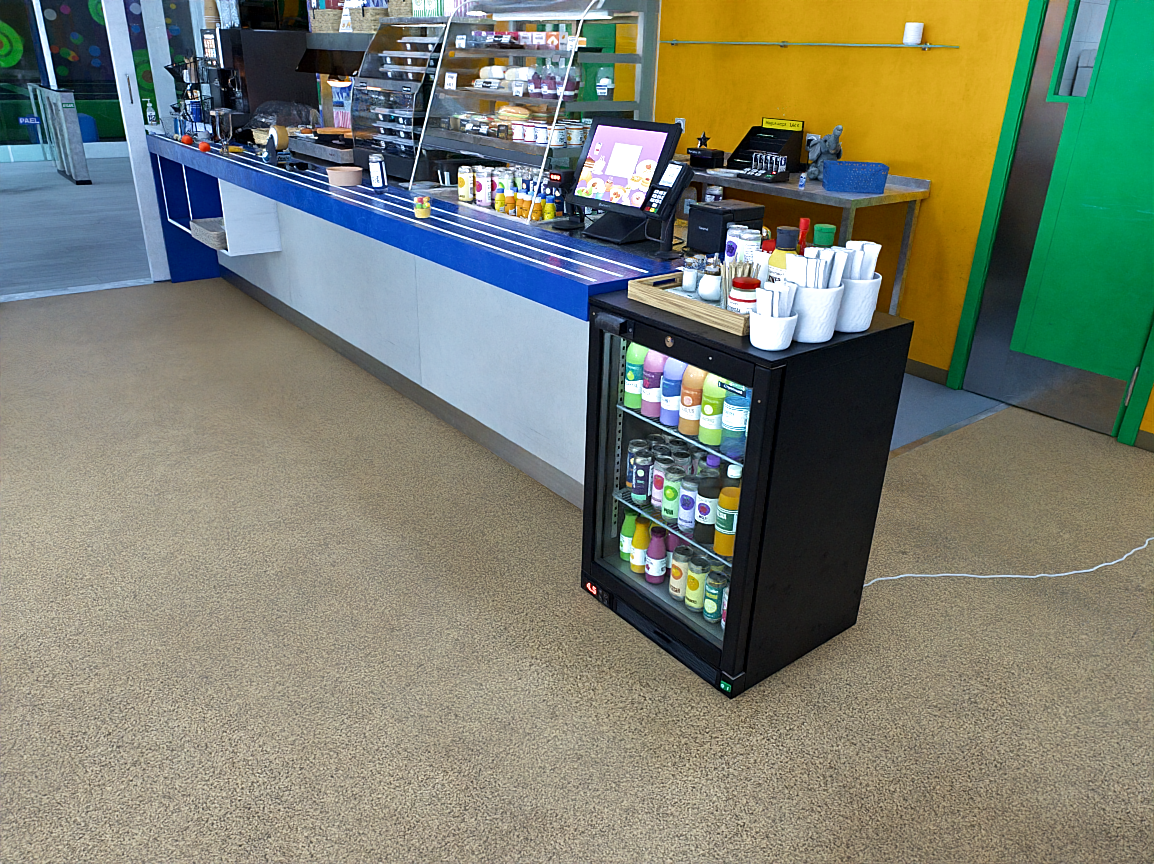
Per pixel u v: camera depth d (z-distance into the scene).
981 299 4.007
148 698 2.068
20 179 9.412
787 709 2.097
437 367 3.590
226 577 2.544
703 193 5.100
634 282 2.127
